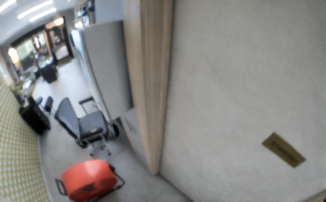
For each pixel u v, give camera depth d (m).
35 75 3.383
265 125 0.176
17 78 2.513
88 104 2.369
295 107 0.104
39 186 0.612
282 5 0.055
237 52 0.174
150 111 0.405
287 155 0.125
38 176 0.746
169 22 0.238
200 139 0.383
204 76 0.262
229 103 0.239
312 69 0.052
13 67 2.113
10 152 0.396
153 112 0.424
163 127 0.557
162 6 0.210
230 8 0.136
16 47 1.903
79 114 2.118
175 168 0.756
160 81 0.357
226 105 0.248
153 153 0.709
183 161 0.585
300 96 0.090
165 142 0.634
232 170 0.313
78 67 4.003
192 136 0.412
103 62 0.294
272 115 0.156
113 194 1.067
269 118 0.164
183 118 0.403
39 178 0.738
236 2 0.120
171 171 0.882
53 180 0.941
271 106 0.154
